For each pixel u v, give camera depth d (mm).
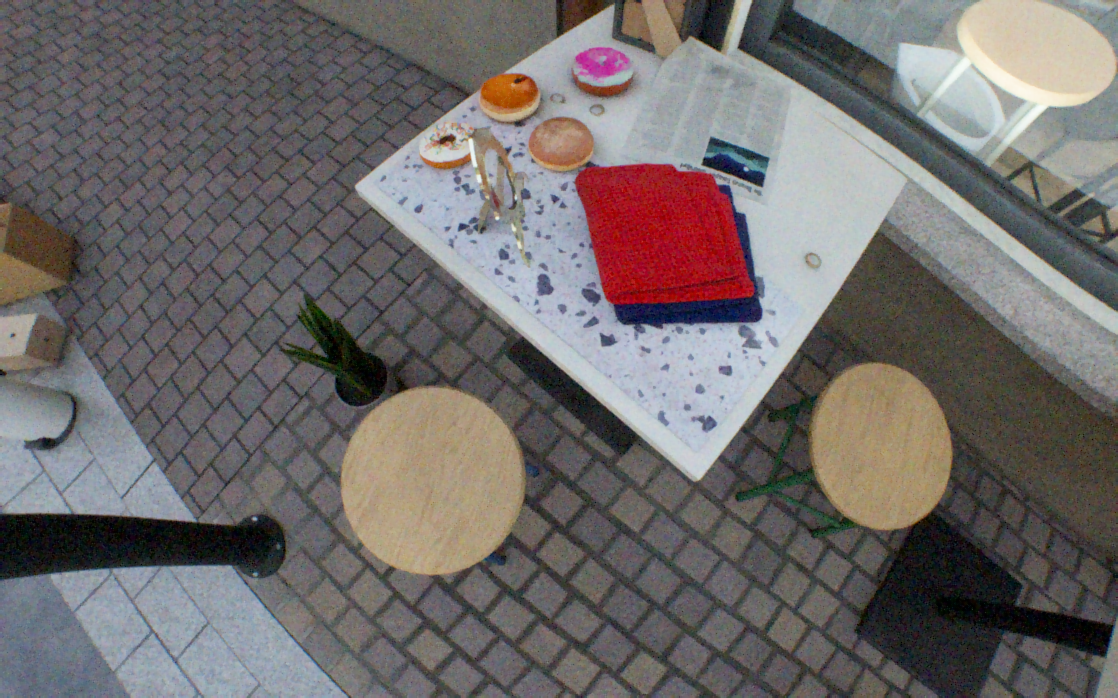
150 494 1243
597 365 598
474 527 815
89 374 1363
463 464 849
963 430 1282
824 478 843
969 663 1078
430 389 891
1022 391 1022
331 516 1248
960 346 1086
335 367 1038
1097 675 1092
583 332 611
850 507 823
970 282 806
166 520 857
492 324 1424
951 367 1158
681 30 713
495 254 645
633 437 1289
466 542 807
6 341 1281
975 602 1011
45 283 1436
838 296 1302
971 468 1282
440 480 840
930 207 859
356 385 1124
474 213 666
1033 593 1162
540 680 1122
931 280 1022
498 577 1208
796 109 746
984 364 1062
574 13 1004
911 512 817
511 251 647
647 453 1306
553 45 786
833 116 929
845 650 1135
